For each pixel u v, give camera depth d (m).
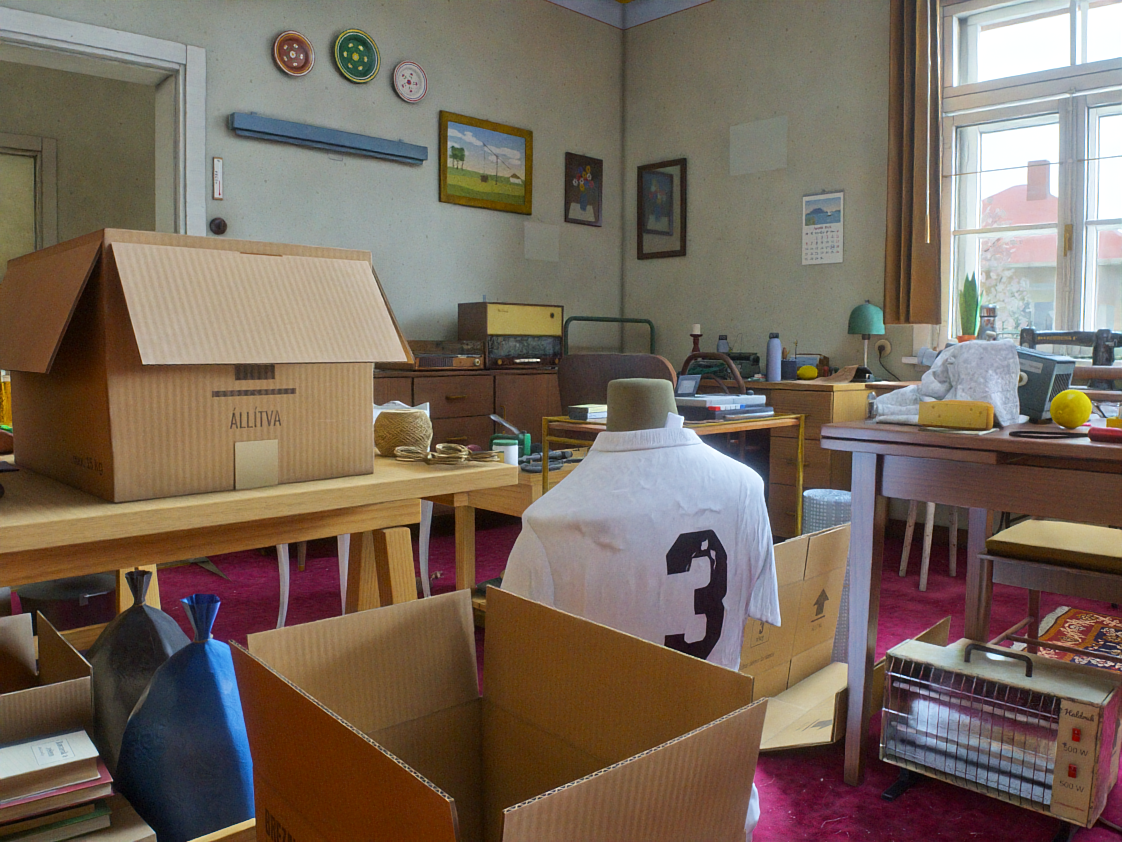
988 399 1.638
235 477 0.879
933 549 3.873
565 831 0.525
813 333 4.394
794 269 4.452
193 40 3.419
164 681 1.317
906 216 3.742
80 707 1.343
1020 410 1.742
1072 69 3.459
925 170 3.695
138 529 0.766
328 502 0.902
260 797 0.769
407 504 1.175
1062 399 1.609
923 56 3.649
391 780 0.546
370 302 0.947
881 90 4.046
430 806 0.509
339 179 3.936
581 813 0.531
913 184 3.683
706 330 4.881
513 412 4.144
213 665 1.331
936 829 1.573
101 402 0.795
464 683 0.939
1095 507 1.401
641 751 0.767
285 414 0.914
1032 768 1.554
